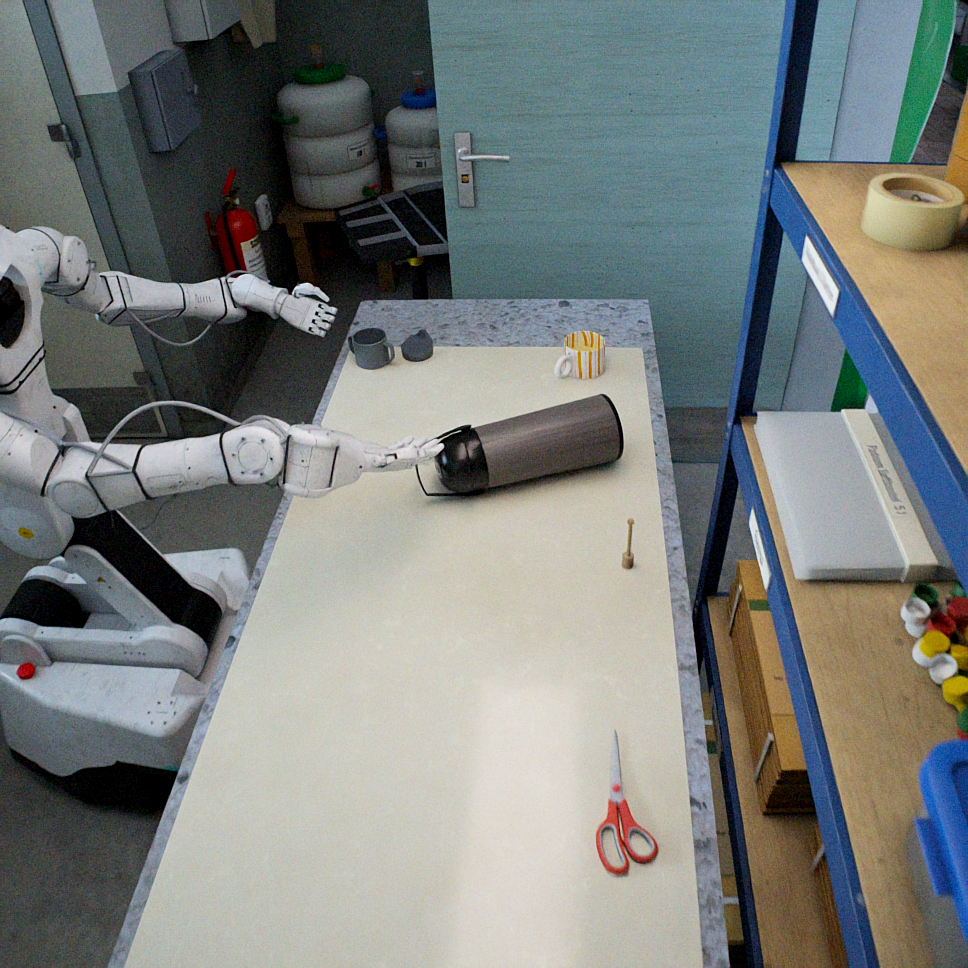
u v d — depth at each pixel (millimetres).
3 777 1987
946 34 2104
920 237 839
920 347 705
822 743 877
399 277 3934
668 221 2231
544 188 2194
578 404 1575
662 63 1961
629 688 1238
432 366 1941
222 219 2838
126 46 2261
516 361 1939
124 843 1848
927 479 618
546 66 1985
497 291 2406
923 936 712
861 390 2842
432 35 1953
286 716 1230
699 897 993
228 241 2836
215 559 2019
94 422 3011
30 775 1990
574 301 2147
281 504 1600
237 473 1204
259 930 986
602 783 1121
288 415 3118
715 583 1611
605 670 1266
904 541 1048
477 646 1315
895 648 965
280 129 3655
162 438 3052
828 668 951
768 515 1153
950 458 591
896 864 767
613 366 1903
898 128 2211
